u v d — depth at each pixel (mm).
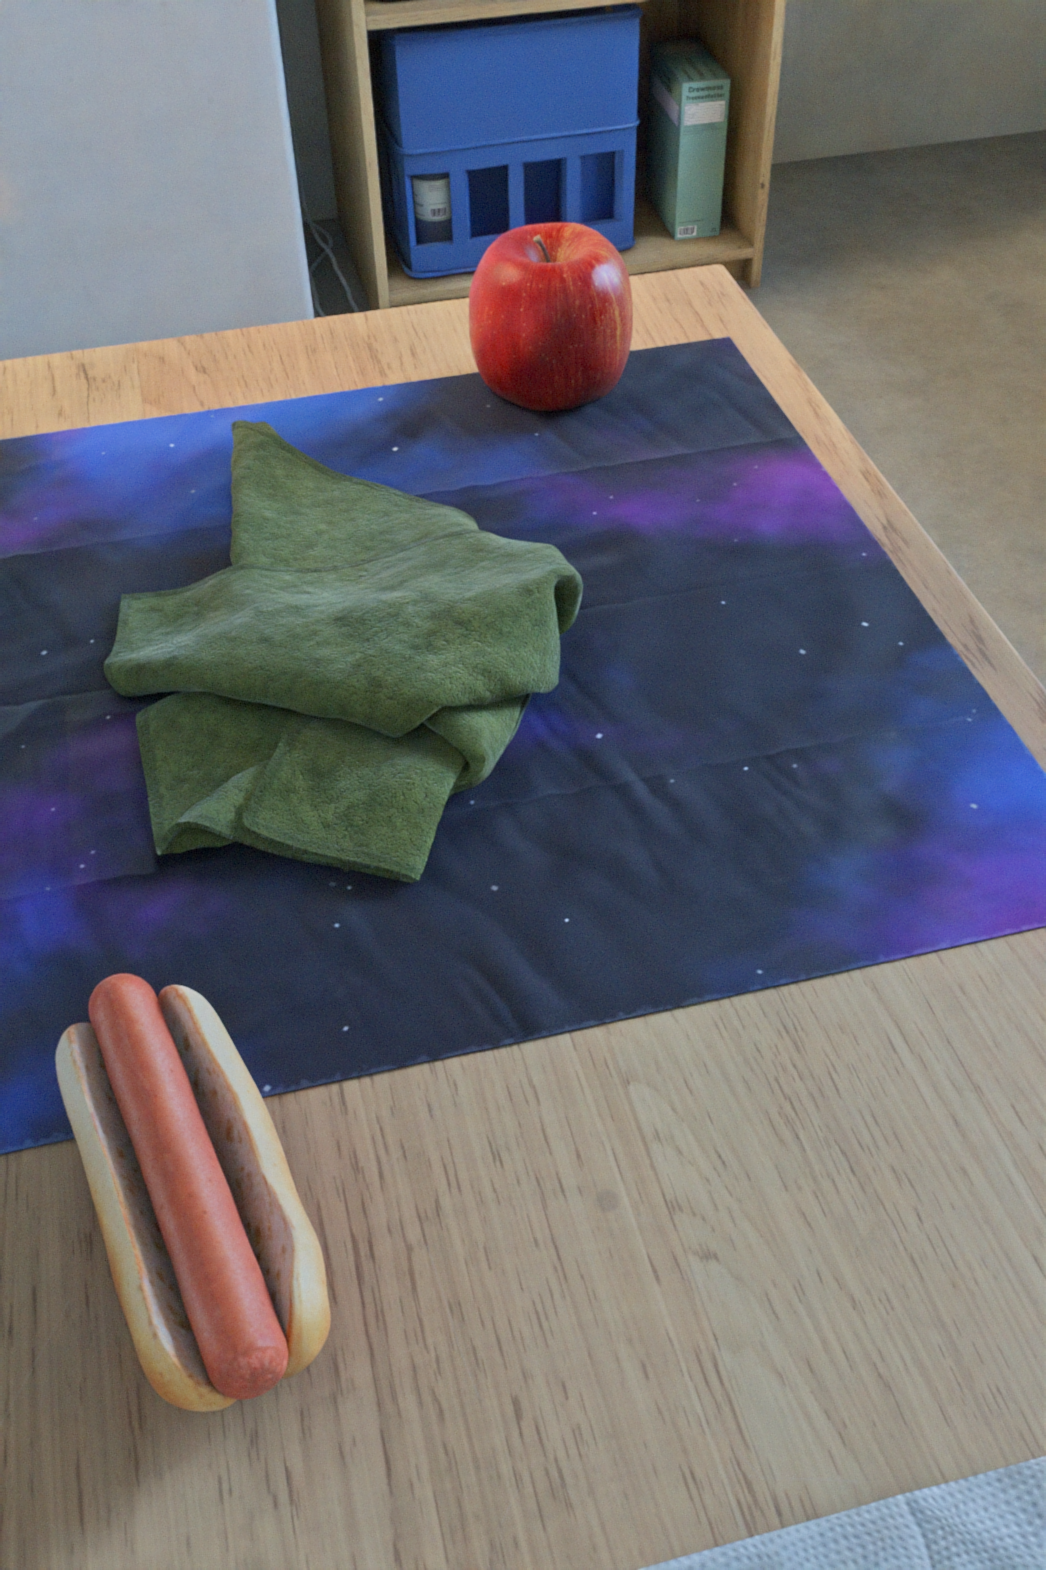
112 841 511
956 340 2262
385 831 497
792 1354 380
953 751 534
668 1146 424
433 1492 358
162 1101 395
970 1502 353
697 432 687
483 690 521
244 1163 394
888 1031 450
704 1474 360
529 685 532
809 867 496
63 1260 403
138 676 552
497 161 2197
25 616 600
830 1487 357
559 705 556
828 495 649
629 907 486
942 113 2746
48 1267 401
